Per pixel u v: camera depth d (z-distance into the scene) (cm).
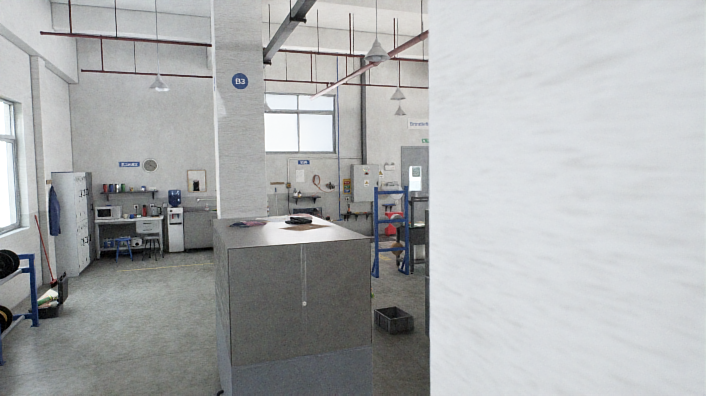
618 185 43.8
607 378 45.8
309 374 287.4
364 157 1180.4
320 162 1151.3
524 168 55.9
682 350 38.7
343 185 1175.3
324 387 291.4
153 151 1017.0
